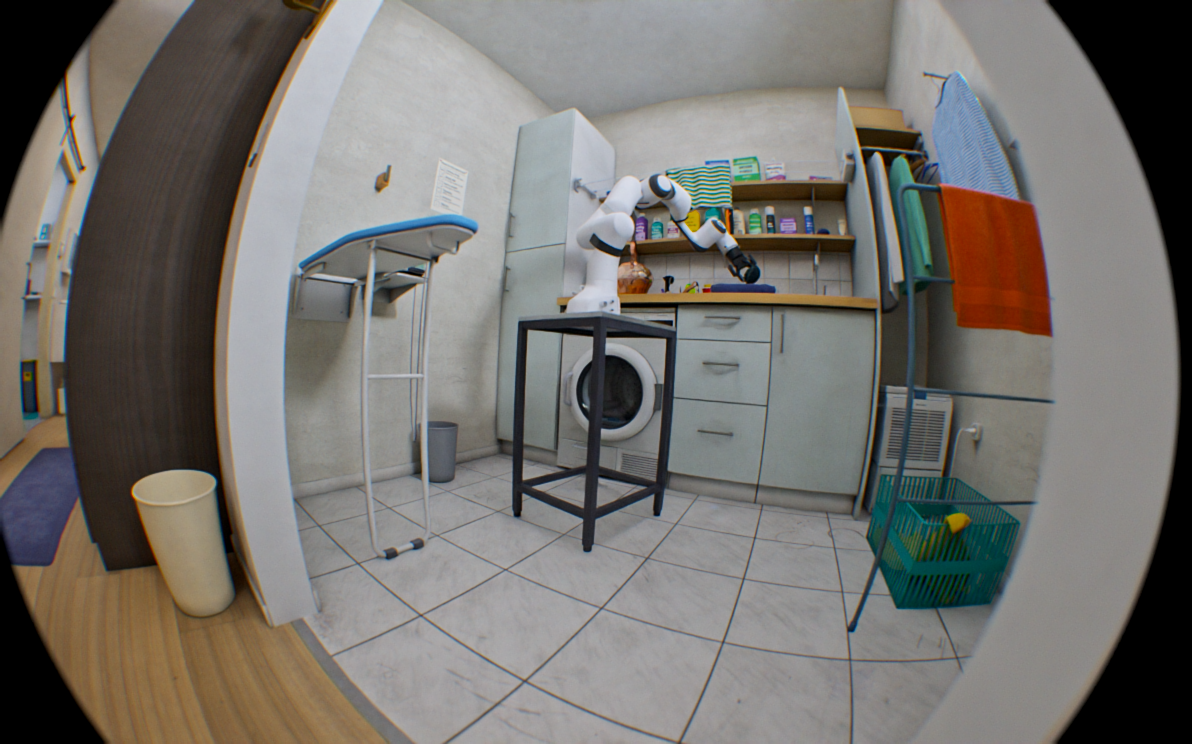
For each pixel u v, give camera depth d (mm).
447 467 1609
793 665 524
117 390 392
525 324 1266
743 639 640
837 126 1394
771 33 1276
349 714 354
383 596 723
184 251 539
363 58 1094
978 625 386
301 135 502
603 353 1056
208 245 601
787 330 1380
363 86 1152
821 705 393
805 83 1612
